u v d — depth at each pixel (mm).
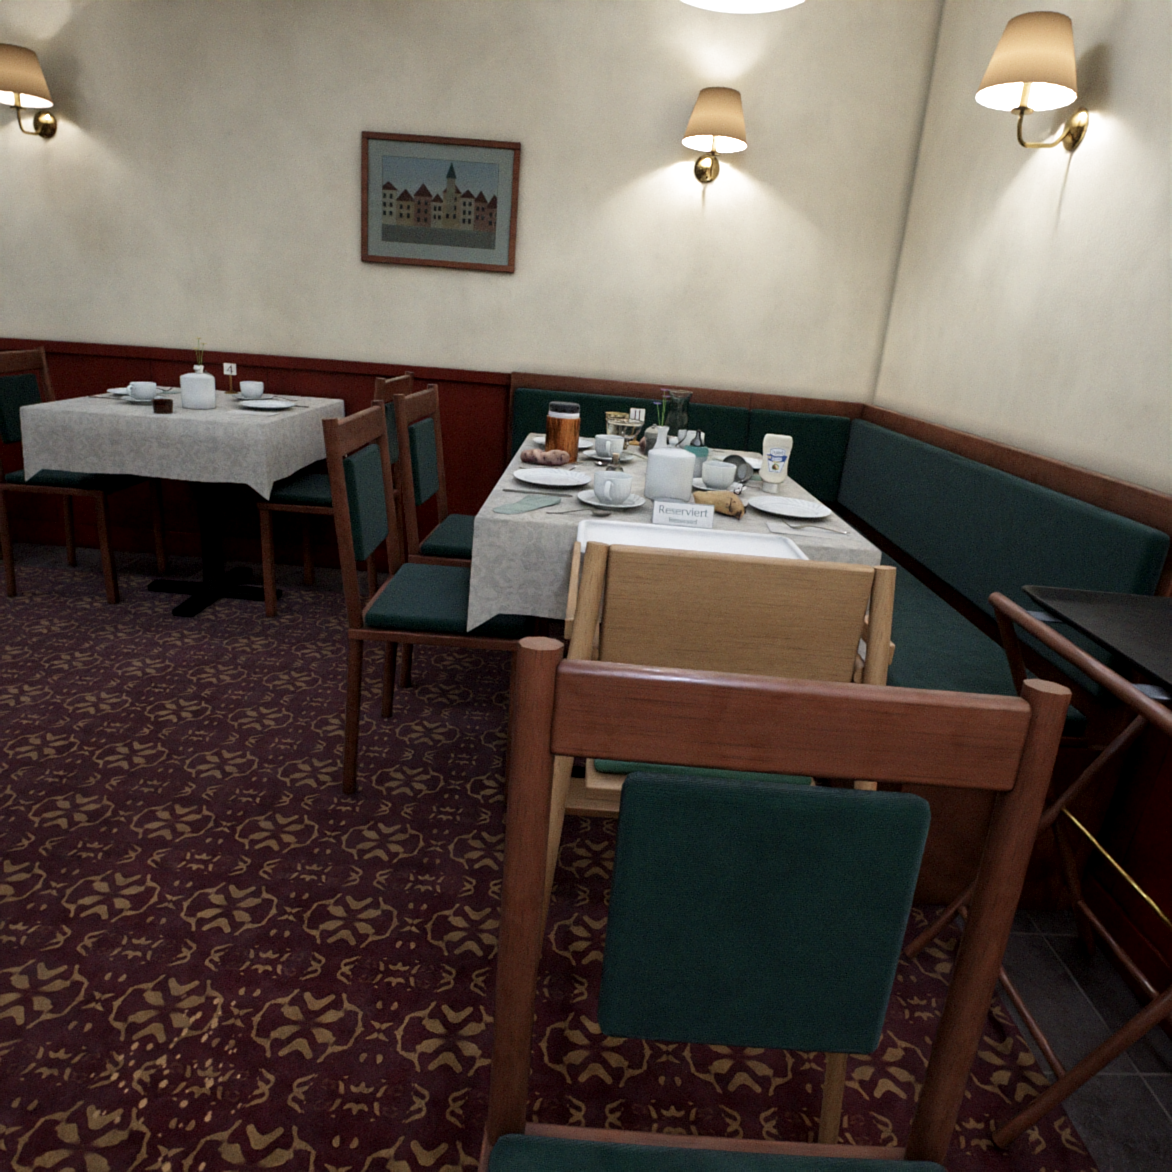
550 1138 625
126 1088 1079
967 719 547
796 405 3078
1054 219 1901
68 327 3057
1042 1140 1115
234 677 2333
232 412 2523
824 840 567
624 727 554
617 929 591
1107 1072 1235
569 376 3057
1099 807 1529
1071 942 1529
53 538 3345
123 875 1493
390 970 1341
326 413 2925
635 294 2996
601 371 3095
